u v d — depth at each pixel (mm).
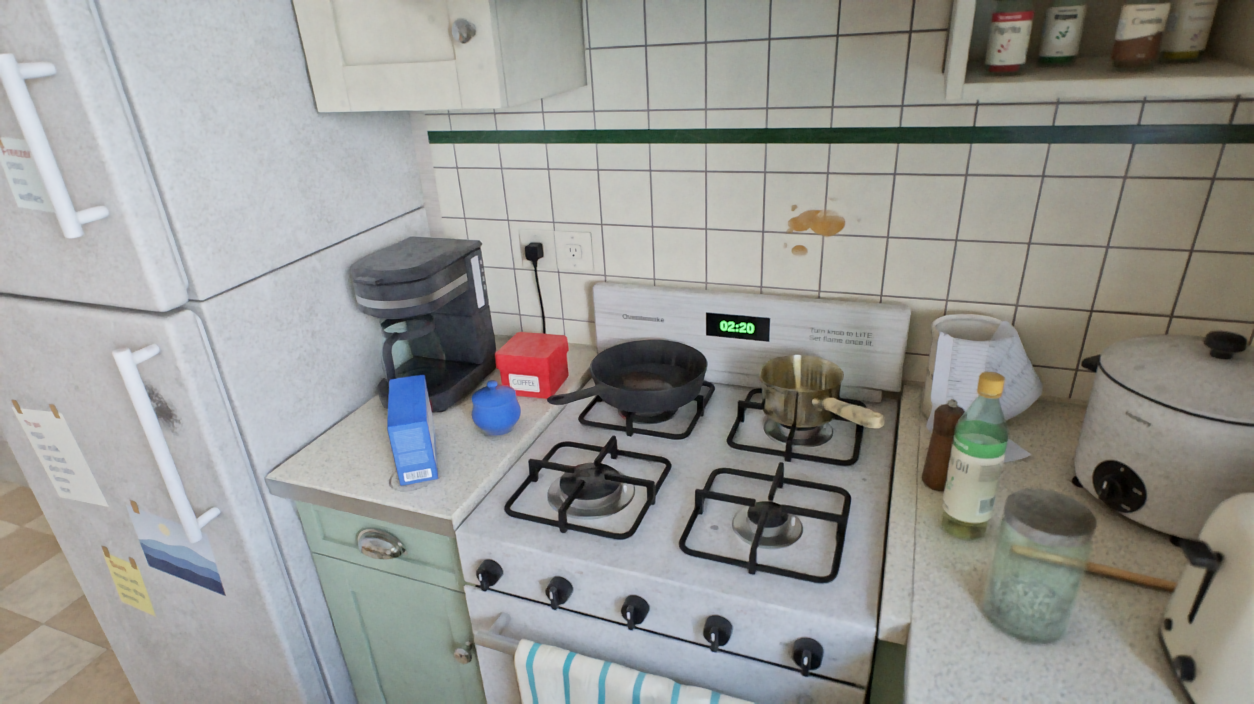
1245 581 655
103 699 1960
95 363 1165
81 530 1446
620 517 1095
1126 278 1148
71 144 959
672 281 1453
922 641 823
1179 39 879
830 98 1198
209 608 1382
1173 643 762
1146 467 923
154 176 1017
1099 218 1126
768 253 1353
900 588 898
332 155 1306
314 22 1149
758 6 1180
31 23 891
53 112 945
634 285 1447
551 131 1411
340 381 1392
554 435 1320
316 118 1262
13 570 2474
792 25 1173
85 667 2065
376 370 1485
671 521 1078
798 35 1176
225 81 1090
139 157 984
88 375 1188
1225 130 1021
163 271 1034
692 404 1387
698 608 967
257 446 1225
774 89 1225
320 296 1319
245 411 1194
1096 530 967
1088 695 747
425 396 1211
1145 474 927
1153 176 1077
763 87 1230
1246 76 753
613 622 1053
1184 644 739
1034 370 1160
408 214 1525
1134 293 1153
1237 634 663
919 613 860
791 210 1301
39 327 1182
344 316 1382
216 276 1114
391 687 1442
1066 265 1172
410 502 1128
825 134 1224
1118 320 1178
